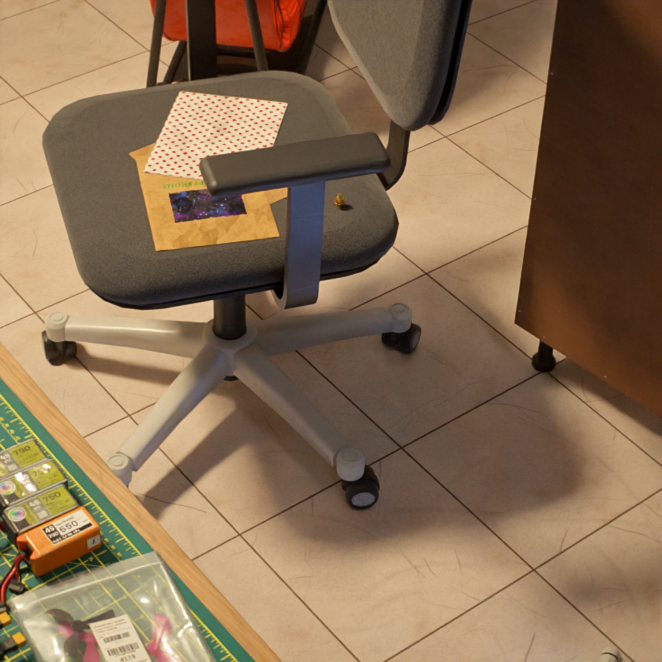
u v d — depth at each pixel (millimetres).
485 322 2664
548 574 2251
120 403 2491
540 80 3250
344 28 2203
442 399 2520
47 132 2262
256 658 1221
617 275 2288
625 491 2378
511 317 2676
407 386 2540
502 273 2764
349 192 2157
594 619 2190
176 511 2323
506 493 2369
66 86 3182
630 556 2280
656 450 2446
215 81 2364
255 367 2380
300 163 1869
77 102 2321
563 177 2276
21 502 1298
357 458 2286
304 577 2235
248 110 2301
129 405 2488
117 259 2037
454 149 3048
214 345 2399
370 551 2276
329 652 2136
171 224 2090
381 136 3073
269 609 2190
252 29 2793
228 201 2130
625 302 2302
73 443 1391
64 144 2230
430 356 2596
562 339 2445
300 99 2329
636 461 2427
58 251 2776
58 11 3412
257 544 2279
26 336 2604
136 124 2268
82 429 2445
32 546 1264
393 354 2597
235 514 2322
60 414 1418
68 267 2743
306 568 2248
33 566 1261
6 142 3027
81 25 3368
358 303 2692
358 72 3249
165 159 2197
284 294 2043
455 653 2141
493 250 2813
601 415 2502
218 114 2290
